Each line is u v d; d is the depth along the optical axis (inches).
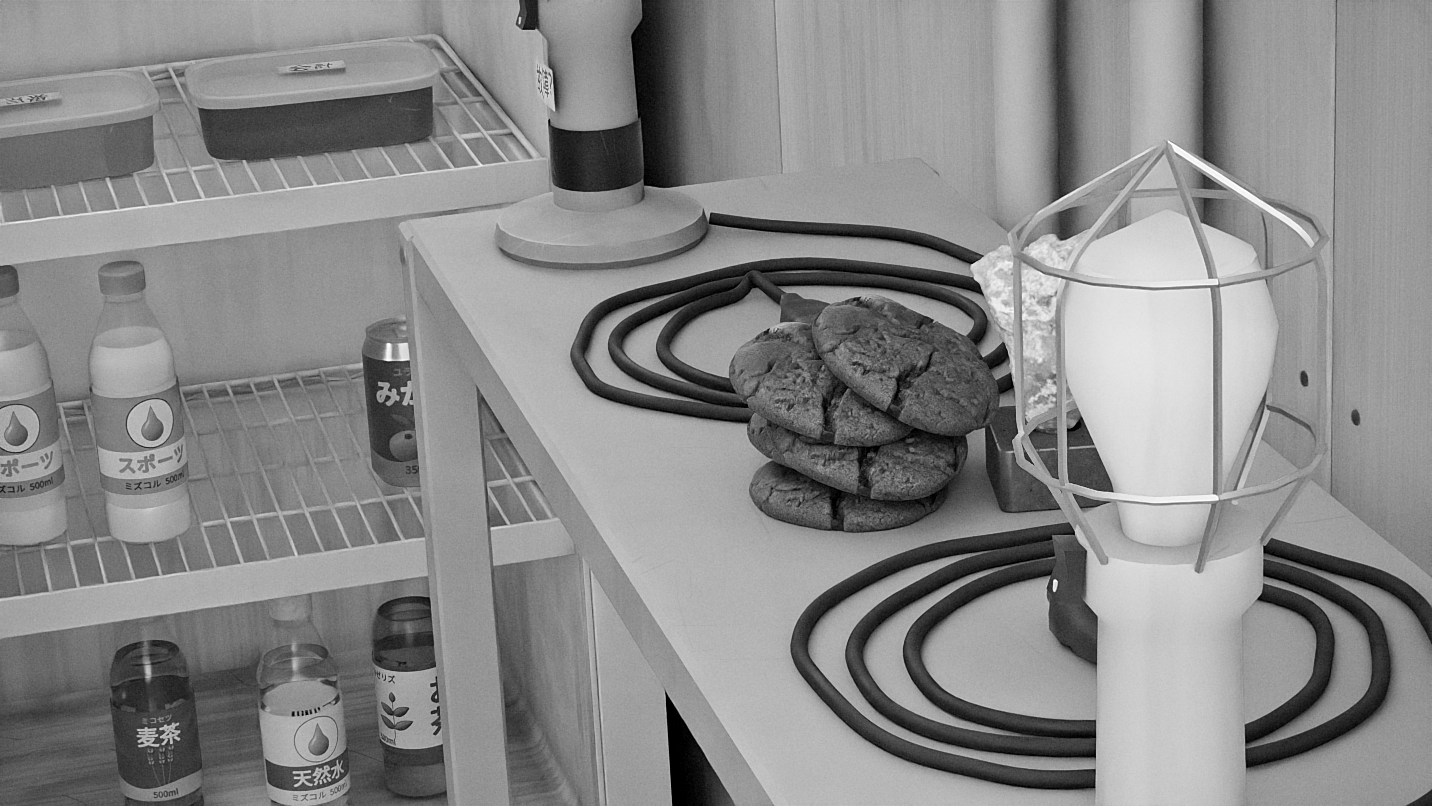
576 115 64.01
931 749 43.51
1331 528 50.25
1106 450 36.91
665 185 99.57
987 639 47.17
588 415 56.40
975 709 44.57
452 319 62.95
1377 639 45.95
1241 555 36.98
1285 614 47.44
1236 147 57.32
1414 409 51.91
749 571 49.86
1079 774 42.68
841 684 46.04
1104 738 38.25
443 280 63.81
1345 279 53.74
